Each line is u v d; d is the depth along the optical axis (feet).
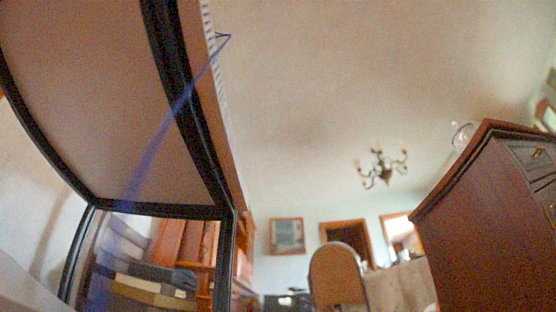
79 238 1.430
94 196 1.817
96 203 1.779
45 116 0.956
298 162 9.518
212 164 1.249
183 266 3.327
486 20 3.857
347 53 5.812
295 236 10.583
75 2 0.491
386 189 11.678
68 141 1.183
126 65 0.838
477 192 1.118
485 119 0.993
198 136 1.073
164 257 3.351
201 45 0.758
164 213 1.758
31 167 1.139
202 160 1.254
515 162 0.779
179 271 2.258
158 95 0.998
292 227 10.990
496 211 0.884
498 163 0.910
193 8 0.635
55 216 1.428
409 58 5.734
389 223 16.019
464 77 5.930
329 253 3.915
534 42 3.328
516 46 4.040
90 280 1.554
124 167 1.440
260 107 7.303
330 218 11.327
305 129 8.100
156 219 3.970
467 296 0.924
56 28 0.542
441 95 6.715
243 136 8.282
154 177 1.536
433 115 7.506
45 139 1.110
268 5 4.741
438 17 4.427
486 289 0.752
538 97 5.005
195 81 0.518
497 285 0.659
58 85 0.809
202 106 0.986
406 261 3.481
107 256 0.176
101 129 1.132
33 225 1.037
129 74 0.879
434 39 5.050
